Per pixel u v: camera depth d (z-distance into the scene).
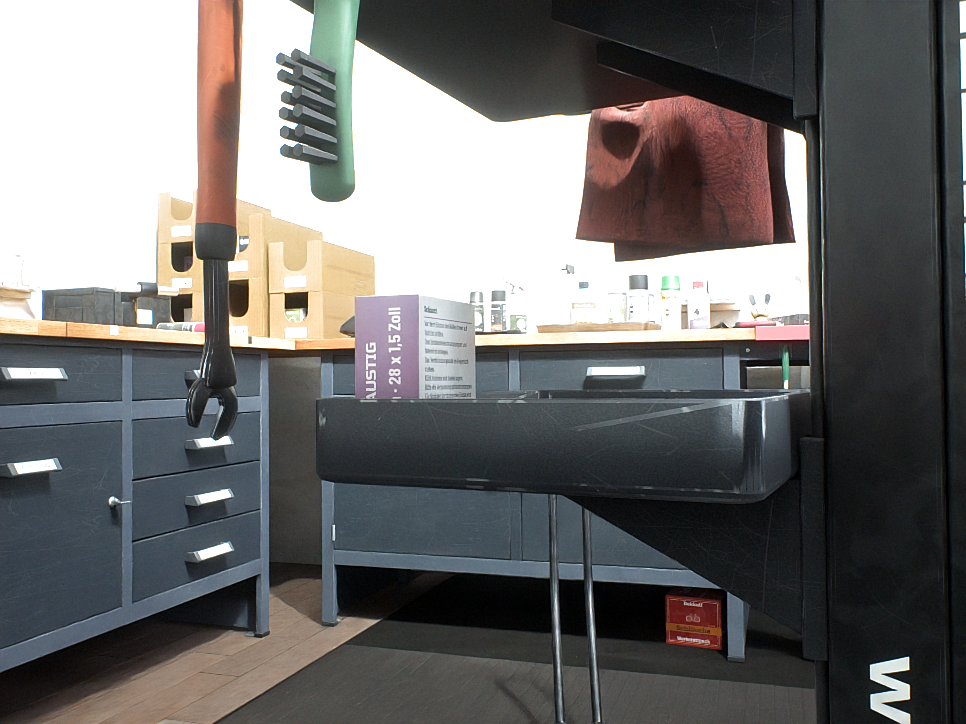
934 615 0.481
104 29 2.884
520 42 0.682
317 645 2.401
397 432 0.496
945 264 0.482
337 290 2.928
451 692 2.017
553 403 0.455
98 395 1.894
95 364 1.887
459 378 0.567
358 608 2.786
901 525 0.489
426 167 3.163
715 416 0.418
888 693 0.490
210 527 2.260
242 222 3.145
